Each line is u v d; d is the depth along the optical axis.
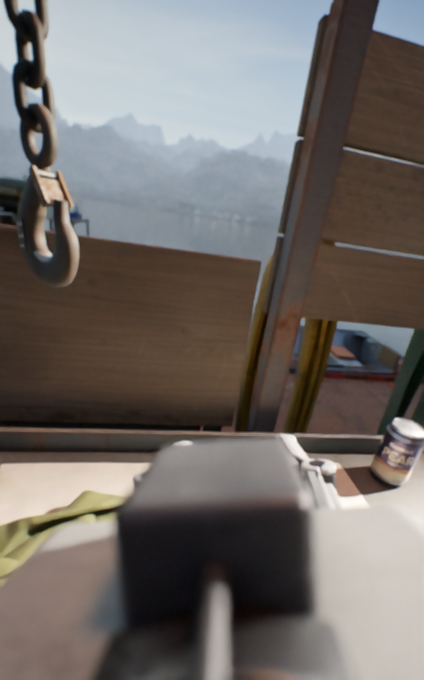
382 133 0.539
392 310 0.689
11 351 0.546
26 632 0.054
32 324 0.533
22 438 0.541
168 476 0.061
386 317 0.694
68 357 0.567
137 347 0.579
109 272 0.517
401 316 0.699
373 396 2.946
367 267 0.638
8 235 0.473
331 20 0.449
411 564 0.063
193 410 0.657
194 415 0.663
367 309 0.678
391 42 0.488
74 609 0.058
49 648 0.050
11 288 0.504
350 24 0.432
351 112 0.476
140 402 0.629
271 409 0.688
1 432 0.530
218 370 0.626
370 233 0.609
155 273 0.529
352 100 0.470
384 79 0.507
